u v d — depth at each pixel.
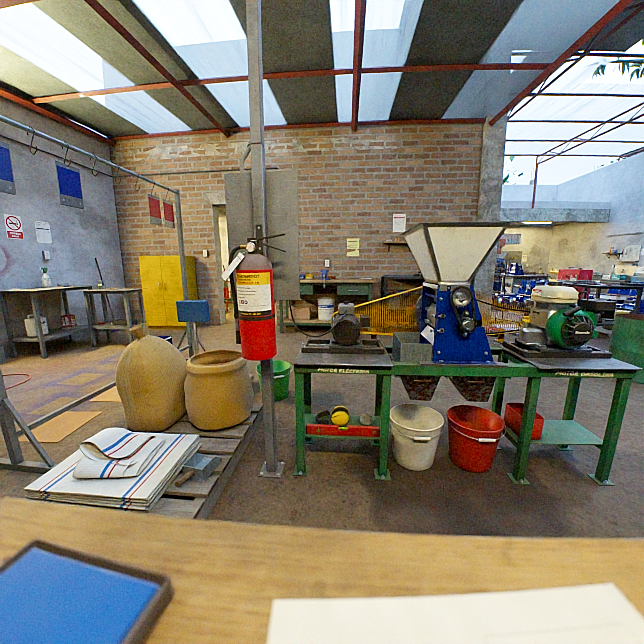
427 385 1.410
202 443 1.554
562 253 12.108
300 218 4.907
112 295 5.105
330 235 4.922
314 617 0.153
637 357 2.556
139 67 3.067
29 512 0.217
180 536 0.202
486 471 1.486
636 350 2.558
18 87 3.259
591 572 0.171
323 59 3.027
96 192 4.701
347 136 4.593
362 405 2.239
